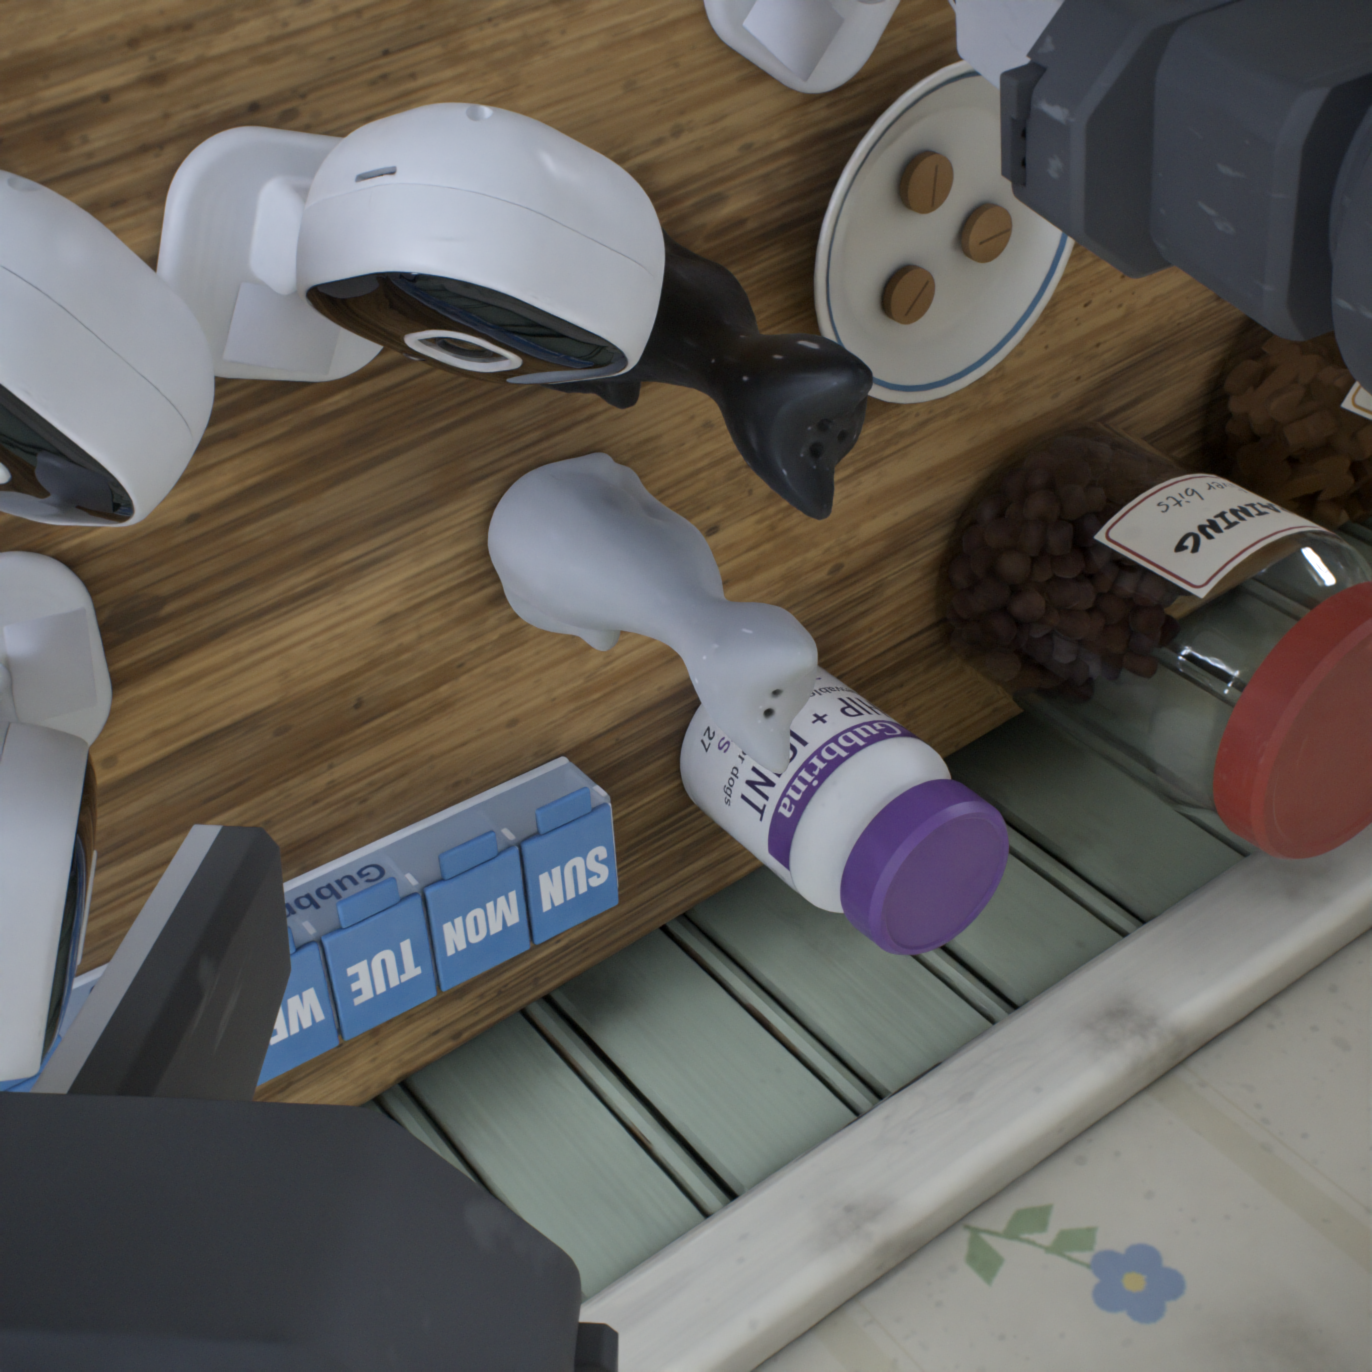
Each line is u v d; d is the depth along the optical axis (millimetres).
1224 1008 609
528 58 466
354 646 520
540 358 383
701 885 655
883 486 612
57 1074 163
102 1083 162
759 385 430
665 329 457
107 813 500
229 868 196
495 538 519
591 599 502
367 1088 606
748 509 582
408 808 560
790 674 459
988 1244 571
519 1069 633
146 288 329
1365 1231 561
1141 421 673
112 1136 139
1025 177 390
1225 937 622
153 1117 141
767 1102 610
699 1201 588
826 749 574
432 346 392
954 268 575
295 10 427
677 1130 610
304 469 484
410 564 518
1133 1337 544
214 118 428
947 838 557
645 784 614
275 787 527
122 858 509
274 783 527
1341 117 338
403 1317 131
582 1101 620
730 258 531
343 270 367
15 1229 132
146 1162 137
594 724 588
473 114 364
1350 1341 536
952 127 548
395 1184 139
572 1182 596
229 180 431
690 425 552
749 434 435
